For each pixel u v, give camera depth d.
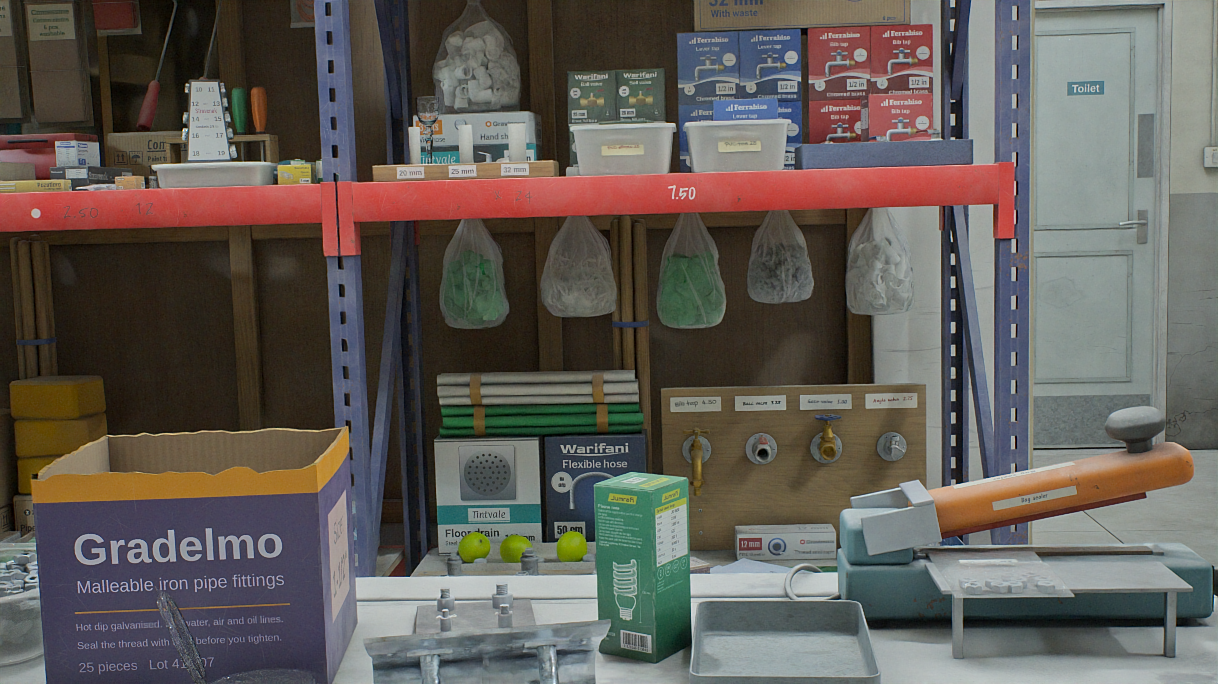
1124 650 1.183
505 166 2.506
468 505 3.062
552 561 2.993
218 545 1.116
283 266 3.374
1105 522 4.949
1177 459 1.242
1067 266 6.248
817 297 3.301
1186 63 6.064
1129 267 6.226
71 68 3.017
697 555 3.017
